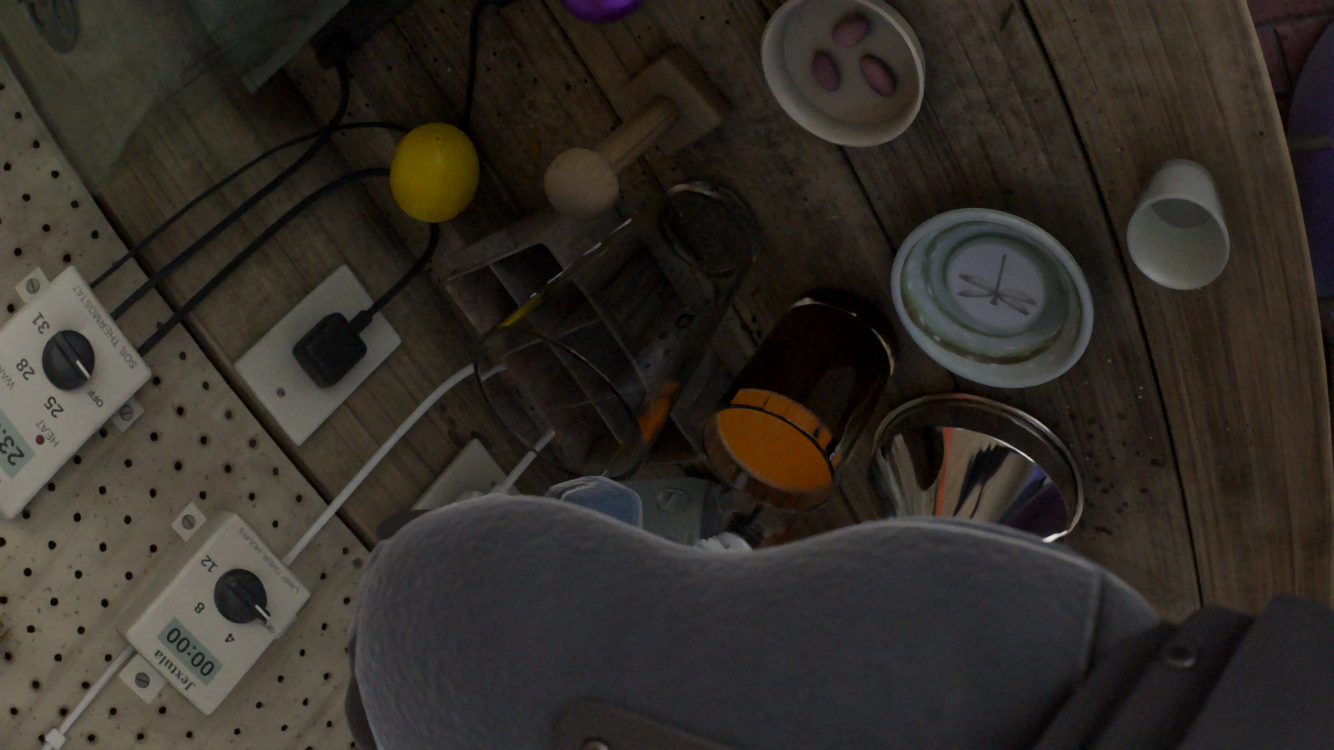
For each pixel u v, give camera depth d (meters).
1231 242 0.317
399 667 0.095
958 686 0.068
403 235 0.632
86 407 0.445
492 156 0.527
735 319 0.513
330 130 0.553
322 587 0.583
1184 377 0.372
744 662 0.076
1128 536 0.455
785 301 0.483
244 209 0.538
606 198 0.369
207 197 0.536
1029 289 0.383
